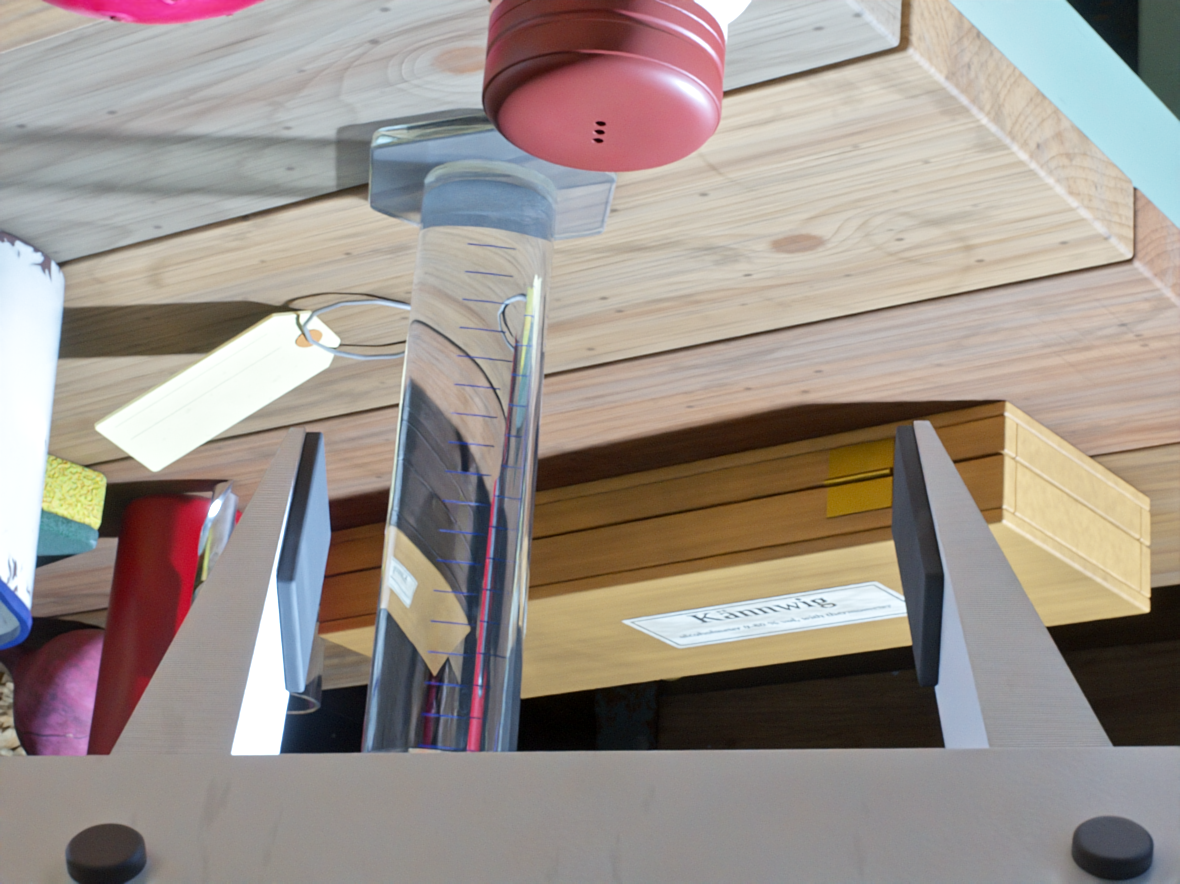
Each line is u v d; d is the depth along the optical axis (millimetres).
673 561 1029
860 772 212
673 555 1030
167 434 957
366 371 982
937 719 2479
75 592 1267
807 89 760
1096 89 969
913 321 902
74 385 1018
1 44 644
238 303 933
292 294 922
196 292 927
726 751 215
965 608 265
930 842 204
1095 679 2400
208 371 936
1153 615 2392
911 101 761
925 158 793
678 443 1025
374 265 895
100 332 968
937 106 763
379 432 1039
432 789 211
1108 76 981
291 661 281
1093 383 939
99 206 869
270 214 865
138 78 785
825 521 990
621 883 200
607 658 1135
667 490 1043
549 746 3566
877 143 786
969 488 955
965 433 964
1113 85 983
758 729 2590
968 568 272
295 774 213
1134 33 2262
